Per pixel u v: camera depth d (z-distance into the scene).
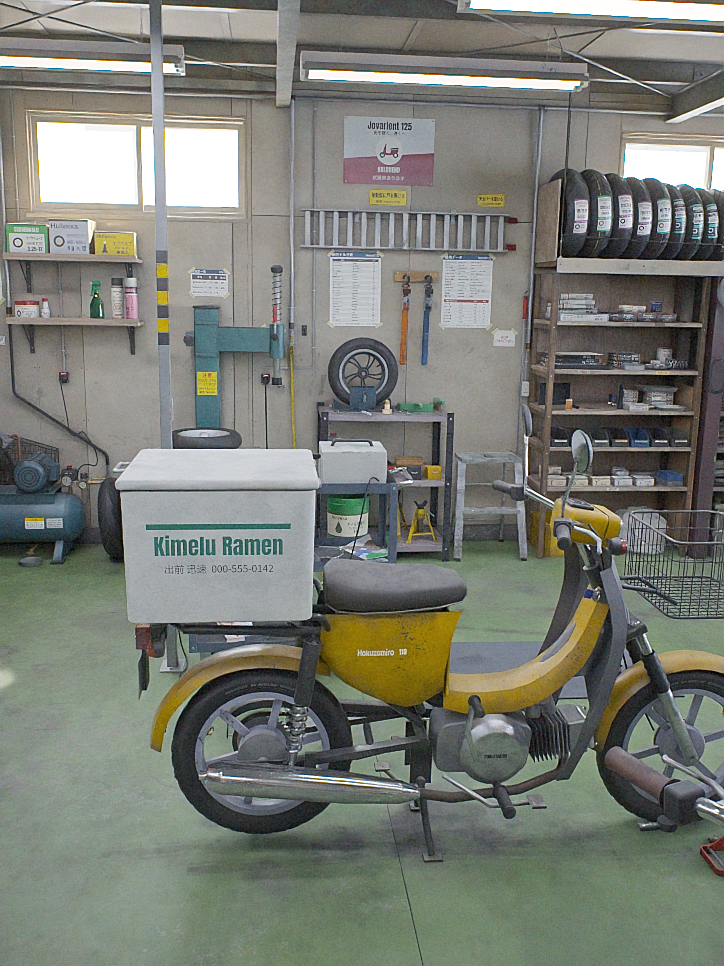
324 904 2.308
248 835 2.593
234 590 2.209
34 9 4.200
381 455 3.506
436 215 5.288
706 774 2.671
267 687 2.452
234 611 2.221
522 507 5.320
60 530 5.067
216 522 2.168
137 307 5.093
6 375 5.233
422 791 2.407
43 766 2.942
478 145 5.232
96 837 2.570
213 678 2.406
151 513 2.147
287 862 2.474
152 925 2.221
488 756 2.445
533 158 5.277
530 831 2.638
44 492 5.060
